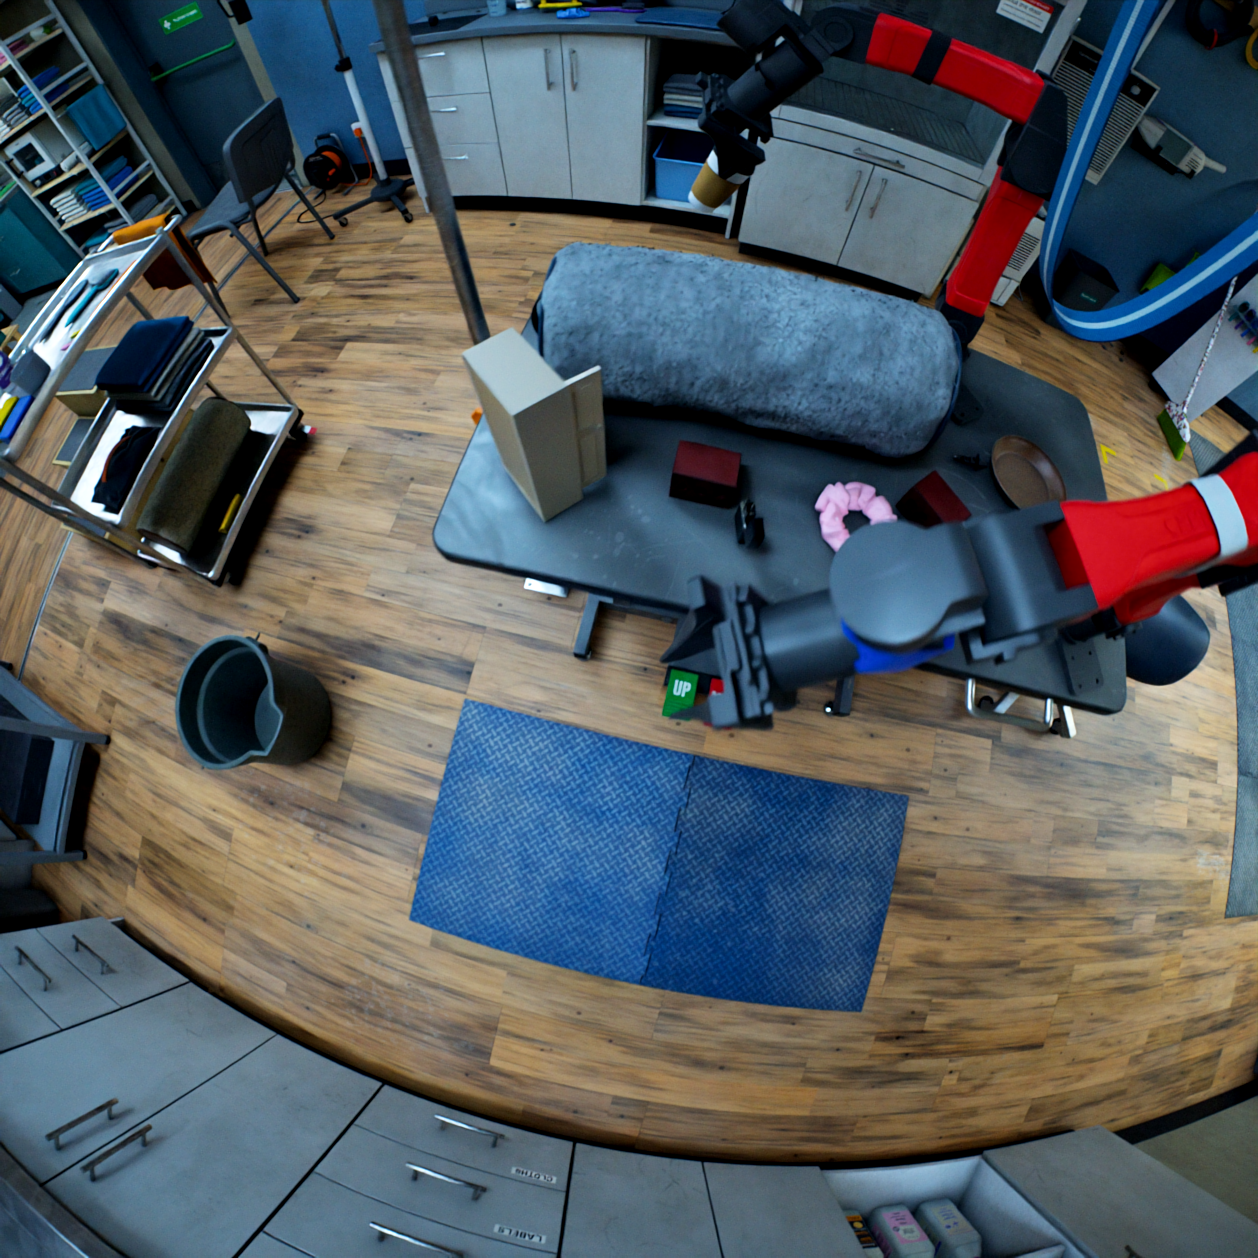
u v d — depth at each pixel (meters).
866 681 1.321
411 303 1.701
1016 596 0.231
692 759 1.255
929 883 1.170
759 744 1.274
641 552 0.588
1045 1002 1.046
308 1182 0.519
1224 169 0.751
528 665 1.322
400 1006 1.067
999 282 1.673
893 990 1.089
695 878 1.173
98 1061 0.504
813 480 0.619
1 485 0.688
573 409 0.459
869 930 1.130
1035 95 0.250
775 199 1.471
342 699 1.288
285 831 1.183
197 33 1.058
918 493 0.562
